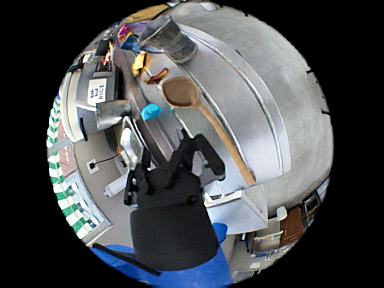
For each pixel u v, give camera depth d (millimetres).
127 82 230
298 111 378
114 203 351
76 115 101
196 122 224
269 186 864
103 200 296
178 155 89
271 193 862
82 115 133
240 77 131
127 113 249
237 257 567
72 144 191
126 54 236
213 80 162
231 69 131
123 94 265
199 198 61
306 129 347
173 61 172
